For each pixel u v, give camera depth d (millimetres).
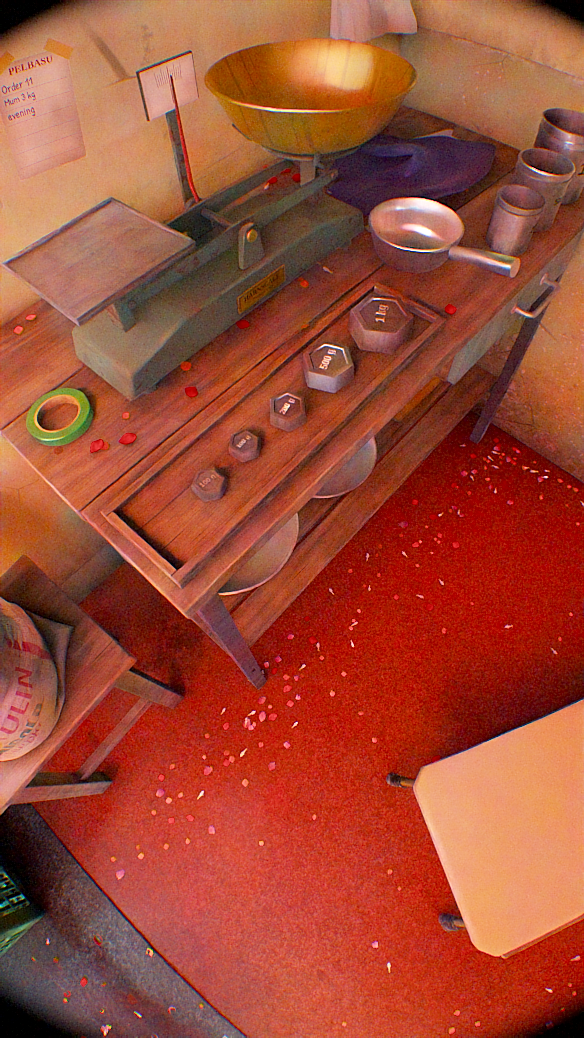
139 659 1246
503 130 918
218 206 609
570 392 1270
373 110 493
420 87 960
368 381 597
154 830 1068
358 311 607
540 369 1288
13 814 1076
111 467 559
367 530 1399
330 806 1089
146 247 491
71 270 479
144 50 582
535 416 1413
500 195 686
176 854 1045
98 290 462
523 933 767
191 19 592
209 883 1018
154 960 942
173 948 957
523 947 929
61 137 585
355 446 574
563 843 832
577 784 878
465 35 816
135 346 563
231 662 1240
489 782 887
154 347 559
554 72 768
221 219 582
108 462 563
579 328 1125
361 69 593
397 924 975
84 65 541
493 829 850
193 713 1186
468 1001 893
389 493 1159
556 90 792
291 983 924
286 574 1072
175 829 1069
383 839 1055
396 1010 892
